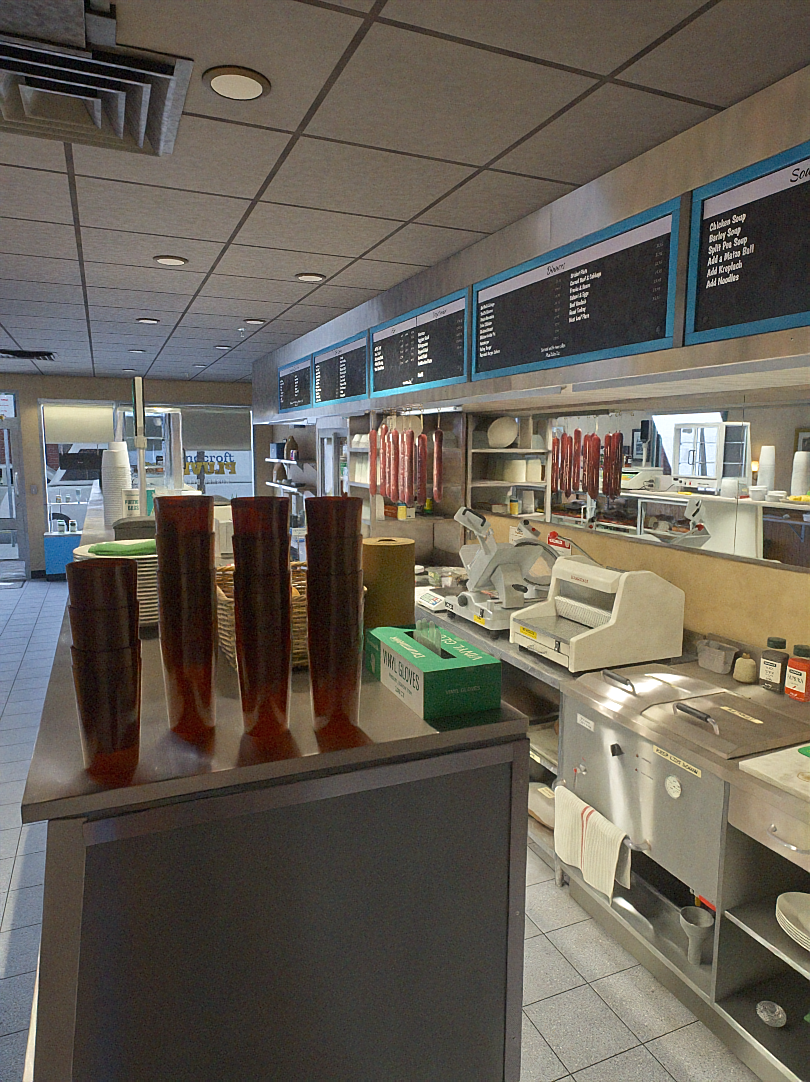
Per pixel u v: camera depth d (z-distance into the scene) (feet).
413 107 6.113
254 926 2.808
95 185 8.006
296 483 27.982
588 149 6.959
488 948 3.291
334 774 2.867
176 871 2.655
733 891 6.795
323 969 2.957
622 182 7.326
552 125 6.442
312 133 6.635
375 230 9.629
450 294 11.002
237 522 2.860
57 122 6.218
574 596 10.305
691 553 10.140
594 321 7.893
